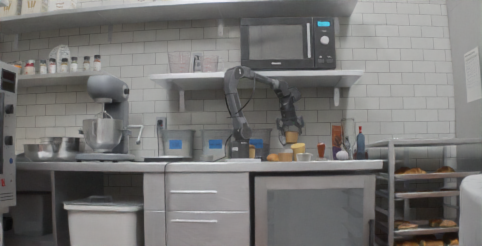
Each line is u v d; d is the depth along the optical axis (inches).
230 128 103.81
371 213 83.20
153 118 114.45
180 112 114.05
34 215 114.72
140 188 113.63
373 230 80.75
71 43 117.32
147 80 115.14
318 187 84.21
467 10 96.27
